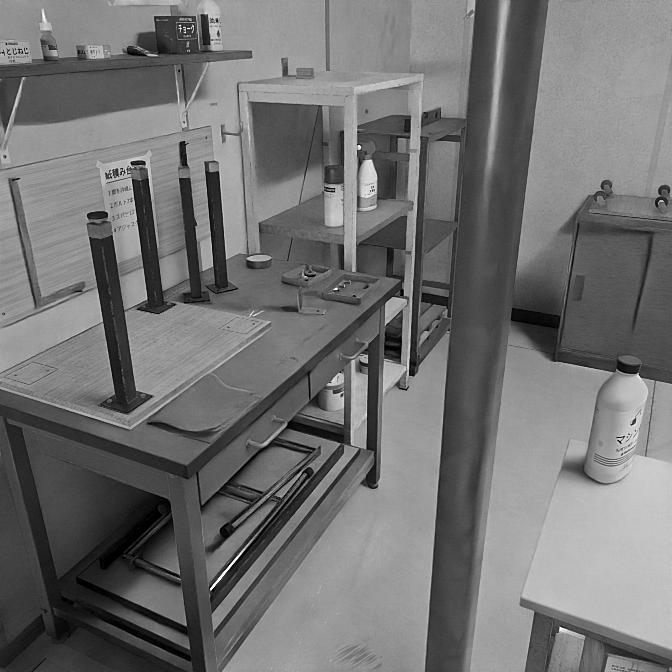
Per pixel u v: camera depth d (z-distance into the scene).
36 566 1.628
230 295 1.916
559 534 1.103
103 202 1.673
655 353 2.949
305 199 2.630
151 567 1.710
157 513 1.892
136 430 1.282
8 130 1.372
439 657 0.079
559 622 1.004
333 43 2.601
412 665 1.681
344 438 2.449
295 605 1.854
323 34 2.519
